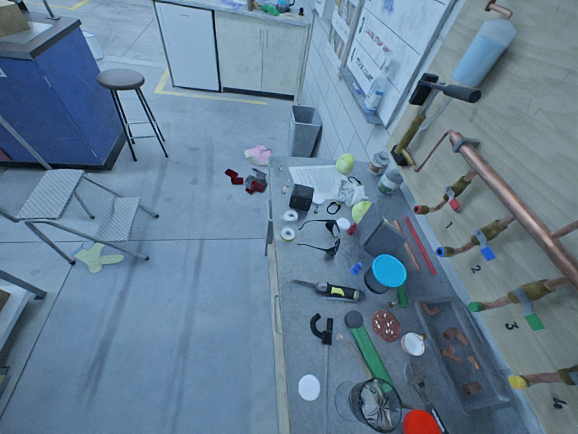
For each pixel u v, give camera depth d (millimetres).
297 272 728
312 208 902
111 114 1982
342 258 789
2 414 1036
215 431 1127
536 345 456
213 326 1402
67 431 1038
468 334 694
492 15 534
